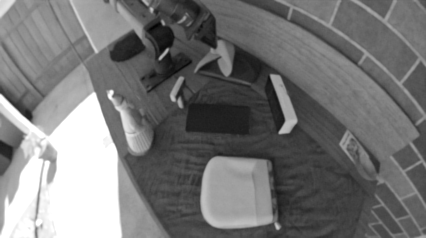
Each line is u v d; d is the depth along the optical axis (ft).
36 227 2.567
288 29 1.169
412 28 0.374
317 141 1.129
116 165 3.870
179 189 0.986
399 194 0.904
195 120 1.222
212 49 1.323
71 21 5.259
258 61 1.543
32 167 3.634
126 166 1.066
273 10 1.253
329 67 1.059
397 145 0.760
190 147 1.137
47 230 2.635
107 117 1.304
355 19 0.731
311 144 1.115
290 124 1.053
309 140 1.134
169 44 1.257
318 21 0.989
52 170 3.664
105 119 1.294
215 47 1.294
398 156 0.837
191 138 1.173
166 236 0.836
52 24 4.438
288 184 0.975
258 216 0.845
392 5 0.435
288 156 1.077
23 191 3.068
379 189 1.161
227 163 1.015
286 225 0.840
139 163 1.076
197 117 1.234
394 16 0.462
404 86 0.607
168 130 1.210
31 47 3.966
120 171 3.786
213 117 1.224
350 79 0.948
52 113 5.026
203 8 0.912
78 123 4.653
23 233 2.270
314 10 0.959
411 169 0.717
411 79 0.530
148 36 1.129
